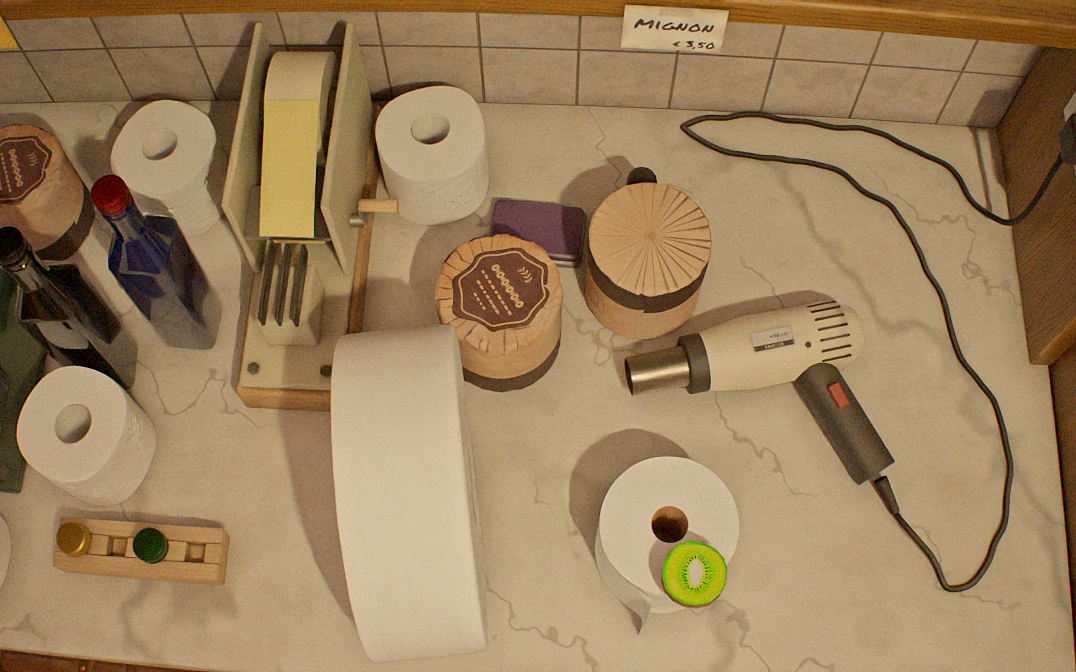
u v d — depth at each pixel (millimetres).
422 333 944
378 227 1237
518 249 1095
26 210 1128
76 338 1044
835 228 1227
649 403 1157
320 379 1112
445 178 1153
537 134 1277
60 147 1166
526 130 1280
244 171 1075
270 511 1122
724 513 1015
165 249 1024
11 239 929
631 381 1145
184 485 1133
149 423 1133
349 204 1126
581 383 1166
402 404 874
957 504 1110
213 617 1083
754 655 1060
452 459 856
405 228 1236
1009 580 1079
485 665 1063
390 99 1294
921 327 1182
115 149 1172
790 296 1198
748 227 1229
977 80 1192
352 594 860
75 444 1051
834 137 1271
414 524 850
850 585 1083
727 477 1127
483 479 1131
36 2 776
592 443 1143
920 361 1168
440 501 850
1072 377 1107
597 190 1249
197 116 1185
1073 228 1057
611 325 1170
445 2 773
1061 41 761
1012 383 1156
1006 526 1095
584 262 1217
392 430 864
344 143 1086
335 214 1059
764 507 1114
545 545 1105
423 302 1203
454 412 871
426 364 899
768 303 1196
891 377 1162
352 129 1123
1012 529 1098
